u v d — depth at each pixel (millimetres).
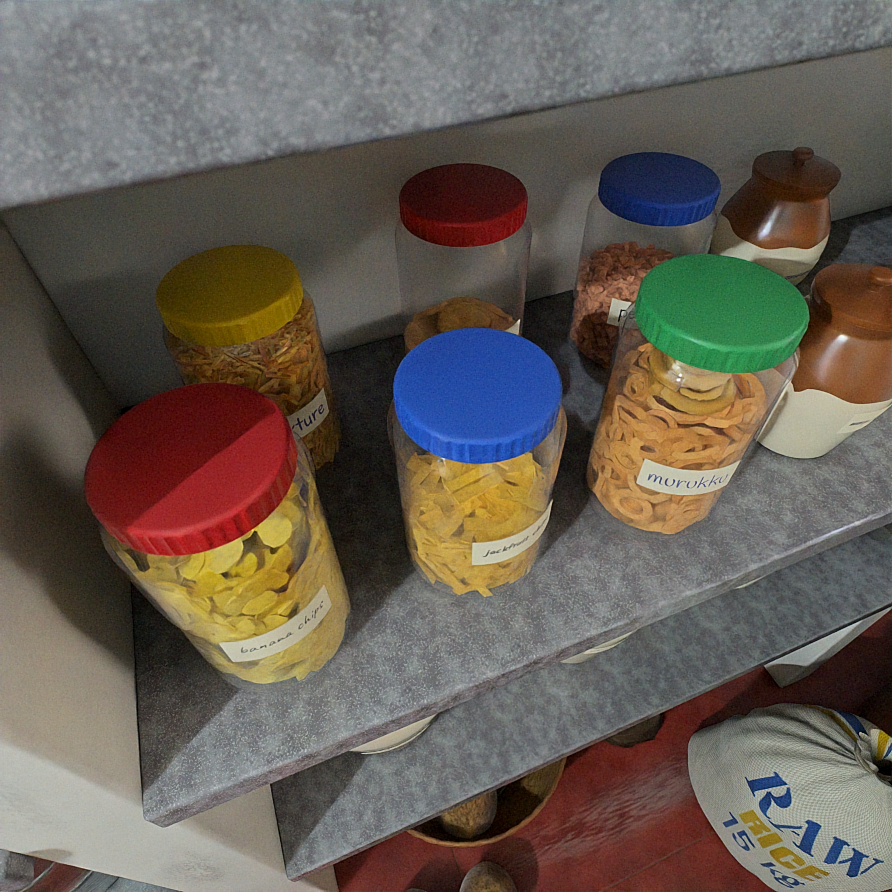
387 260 624
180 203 509
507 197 478
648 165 552
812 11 154
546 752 796
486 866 1015
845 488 542
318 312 638
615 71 146
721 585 492
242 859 600
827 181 588
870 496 536
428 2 121
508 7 127
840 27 161
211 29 111
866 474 552
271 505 304
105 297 543
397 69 128
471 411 352
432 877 1076
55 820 363
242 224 542
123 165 121
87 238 502
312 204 553
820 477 551
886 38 169
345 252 600
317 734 415
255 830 643
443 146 560
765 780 906
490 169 511
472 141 567
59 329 518
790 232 610
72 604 382
